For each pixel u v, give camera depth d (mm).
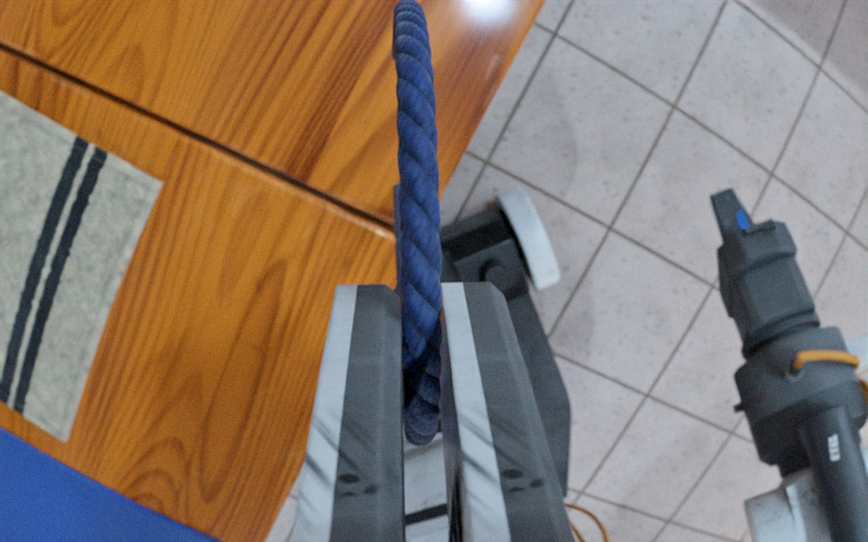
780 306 378
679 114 1269
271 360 529
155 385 528
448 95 482
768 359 373
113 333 513
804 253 1376
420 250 81
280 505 569
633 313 1380
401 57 88
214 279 507
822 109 1284
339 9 459
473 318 82
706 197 1322
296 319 521
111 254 491
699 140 1287
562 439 1259
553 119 1257
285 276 511
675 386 1439
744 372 391
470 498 53
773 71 1255
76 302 499
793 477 348
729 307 452
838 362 352
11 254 483
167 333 516
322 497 53
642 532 1554
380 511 52
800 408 348
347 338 77
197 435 544
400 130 84
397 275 238
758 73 1254
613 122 1266
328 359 73
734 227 447
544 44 1216
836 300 1418
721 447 1503
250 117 475
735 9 1213
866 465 320
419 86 85
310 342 527
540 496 53
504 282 1077
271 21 457
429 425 97
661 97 1260
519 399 66
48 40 442
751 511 352
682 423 1469
